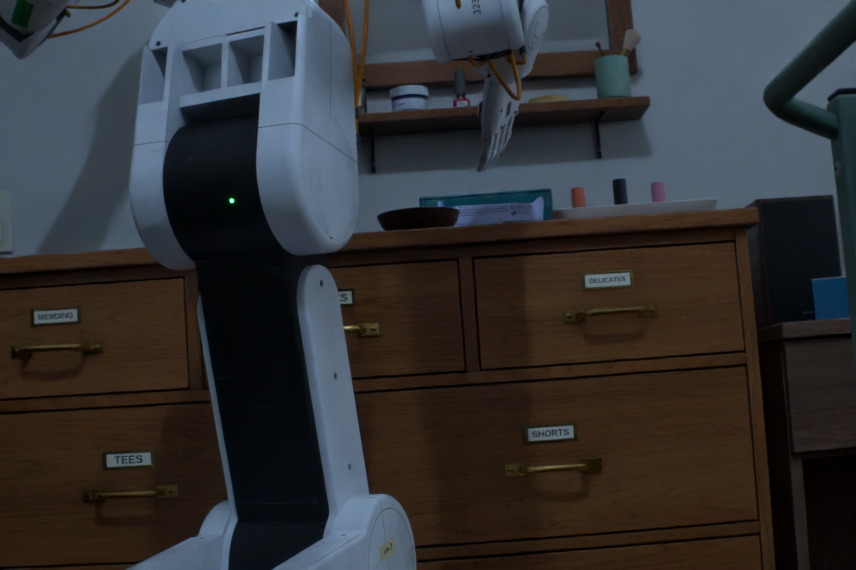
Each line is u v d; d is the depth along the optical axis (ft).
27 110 7.227
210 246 4.139
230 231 4.070
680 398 5.523
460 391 5.524
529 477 5.479
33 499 5.456
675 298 5.578
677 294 5.580
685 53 7.282
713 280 5.588
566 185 7.182
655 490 5.473
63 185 7.173
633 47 7.064
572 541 5.448
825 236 6.321
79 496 5.460
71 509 5.452
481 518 5.456
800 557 5.691
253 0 4.230
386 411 5.512
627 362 5.545
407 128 7.074
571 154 7.205
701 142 7.217
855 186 2.326
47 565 5.513
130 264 5.533
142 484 5.468
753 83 7.262
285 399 4.179
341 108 4.303
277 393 4.186
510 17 3.943
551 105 6.887
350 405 4.377
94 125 7.217
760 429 5.507
